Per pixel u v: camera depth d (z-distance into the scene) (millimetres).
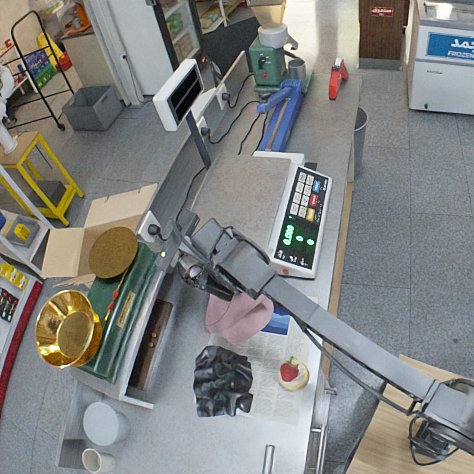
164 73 2912
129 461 572
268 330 855
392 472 707
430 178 2385
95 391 652
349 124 1413
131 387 714
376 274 1907
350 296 1818
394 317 1733
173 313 873
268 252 909
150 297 733
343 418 1385
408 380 411
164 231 1057
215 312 754
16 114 3176
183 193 1172
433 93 2666
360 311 1760
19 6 3058
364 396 1458
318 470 678
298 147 1324
